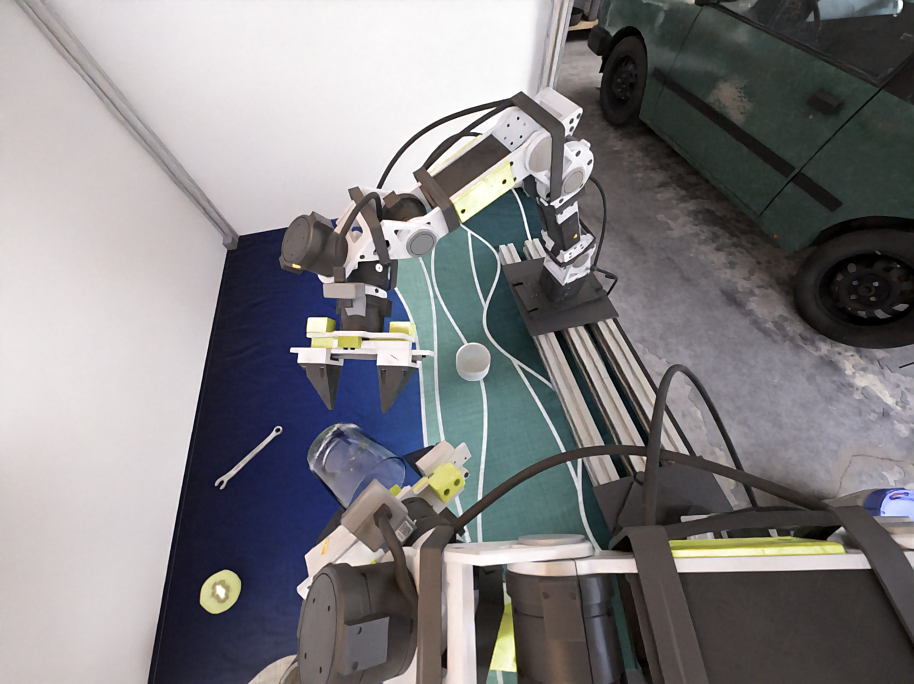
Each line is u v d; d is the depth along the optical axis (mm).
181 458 620
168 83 633
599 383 659
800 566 147
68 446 437
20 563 362
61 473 422
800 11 1729
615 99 2653
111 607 443
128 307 576
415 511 281
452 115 434
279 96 698
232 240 922
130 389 547
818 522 155
